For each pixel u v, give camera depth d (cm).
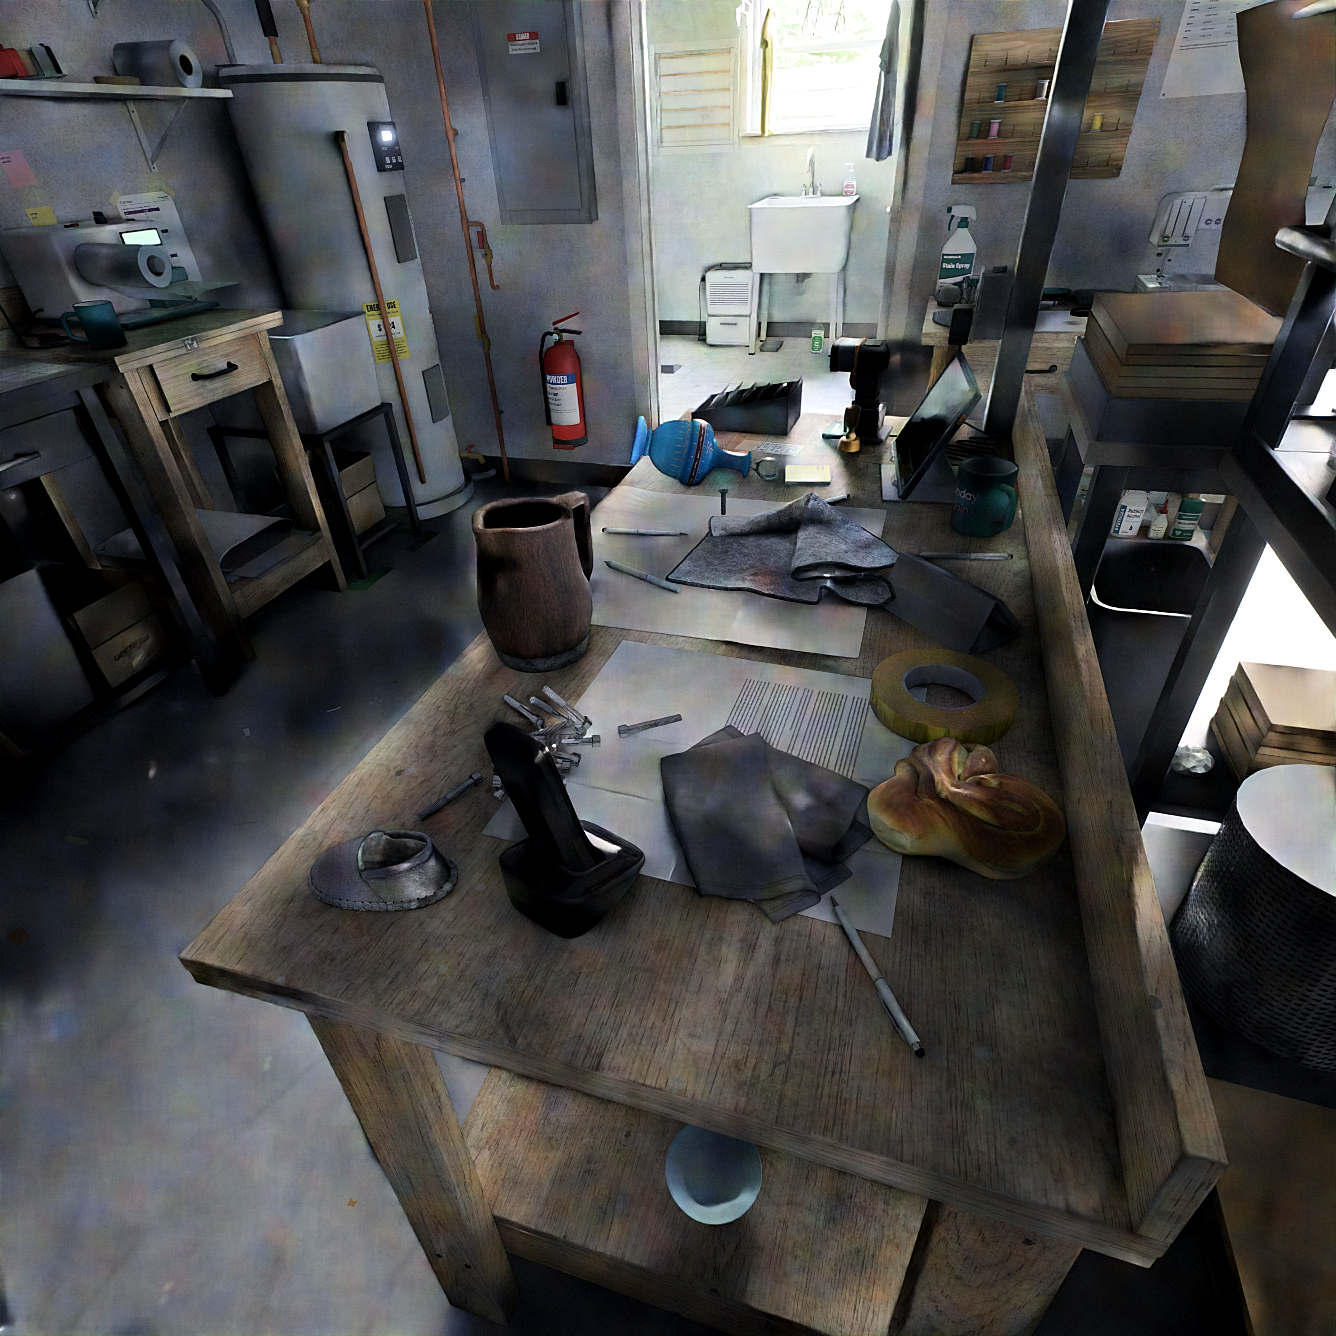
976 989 56.3
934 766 68.7
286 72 248.1
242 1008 147.4
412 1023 56.4
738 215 545.9
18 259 209.5
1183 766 154.3
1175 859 139.2
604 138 279.2
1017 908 61.8
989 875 63.6
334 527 291.0
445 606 269.4
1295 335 99.2
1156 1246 44.2
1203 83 229.3
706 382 489.1
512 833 70.4
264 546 255.1
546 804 54.6
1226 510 243.8
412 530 322.6
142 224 224.6
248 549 253.7
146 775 203.0
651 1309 108.0
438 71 278.3
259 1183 123.0
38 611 190.4
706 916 62.2
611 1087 53.0
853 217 527.2
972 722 76.6
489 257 307.8
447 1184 84.0
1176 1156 39.9
